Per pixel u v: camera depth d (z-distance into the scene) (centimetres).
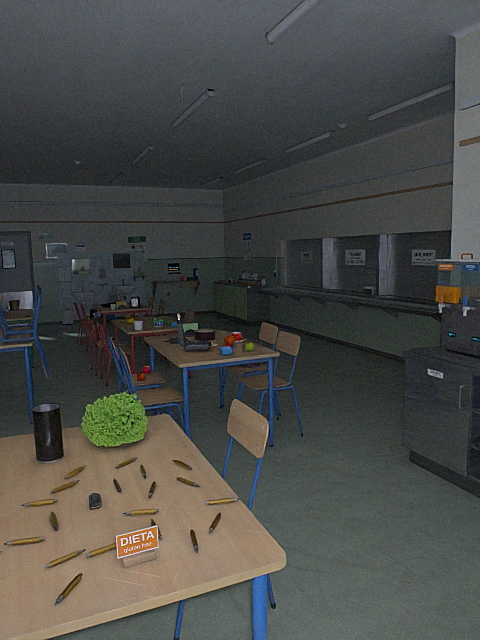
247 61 385.4
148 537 115.9
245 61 385.4
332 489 299.6
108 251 1085.0
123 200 1085.1
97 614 97.4
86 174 908.5
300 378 567.4
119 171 886.4
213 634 184.2
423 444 315.7
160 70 400.5
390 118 559.3
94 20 308.8
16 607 99.1
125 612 99.8
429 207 576.5
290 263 934.6
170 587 105.7
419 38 343.8
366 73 414.6
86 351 750.0
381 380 551.0
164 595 103.2
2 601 100.8
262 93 465.8
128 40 340.9
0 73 392.7
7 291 1038.4
